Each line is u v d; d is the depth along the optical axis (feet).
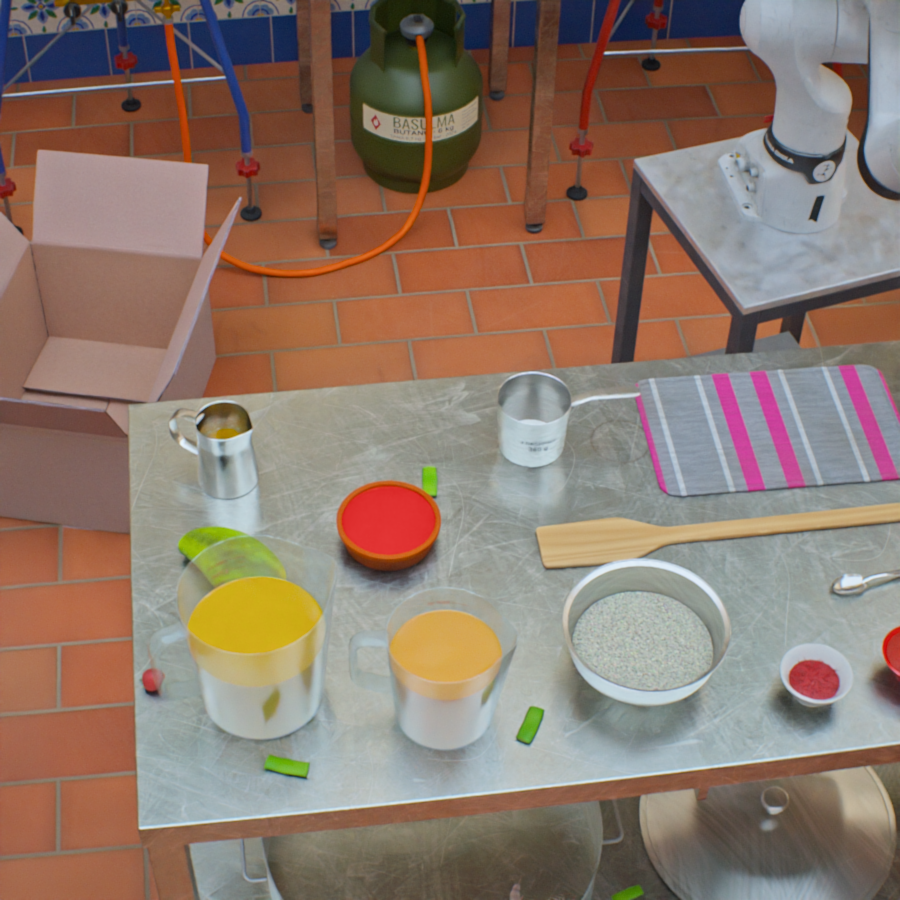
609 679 5.908
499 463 6.788
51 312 11.185
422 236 12.186
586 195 12.509
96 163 10.606
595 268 11.977
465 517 6.587
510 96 13.417
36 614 9.768
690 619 6.101
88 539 10.170
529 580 6.376
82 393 10.899
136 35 13.316
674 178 8.789
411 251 12.068
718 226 8.522
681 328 11.561
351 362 11.270
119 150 12.853
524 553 6.467
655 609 6.125
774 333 11.546
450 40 12.144
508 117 13.218
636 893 7.845
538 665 6.105
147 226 10.649
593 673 5.770
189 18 13.283
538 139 11.603
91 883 8.567
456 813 5.790
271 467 6.751
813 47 7.756
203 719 5.915
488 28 13.738
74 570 10.002
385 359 11.296
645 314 11.652
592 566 6.428
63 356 11.187
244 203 12.419
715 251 8.385
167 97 13.345
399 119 11.950
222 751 5.825
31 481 9.965
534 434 6.622
